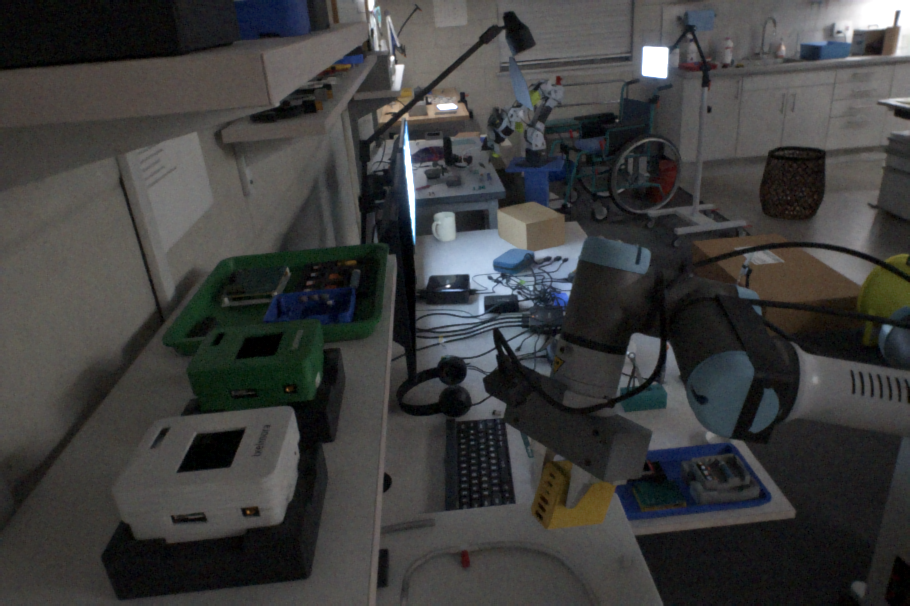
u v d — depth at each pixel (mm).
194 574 341
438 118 4262
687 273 563
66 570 369
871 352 2886
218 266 746
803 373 462
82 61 260
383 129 1620
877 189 5023
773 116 5500
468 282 1954
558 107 5907
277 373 443
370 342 595
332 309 653
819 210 4672
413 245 1776
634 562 863
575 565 865
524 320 1738
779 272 3320
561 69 5740
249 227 1055
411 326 1208
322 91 1123
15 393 449
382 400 506
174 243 745
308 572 348
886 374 473
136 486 332
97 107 224
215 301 696
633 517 1071
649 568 1898
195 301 657
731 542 1964
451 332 1760
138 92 223
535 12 5591
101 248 583
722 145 5569
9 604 349
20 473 446
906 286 2694
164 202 728
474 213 3322
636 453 557
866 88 5463
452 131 5378
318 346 478
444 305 1921
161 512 335
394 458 1285
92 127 316
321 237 1728
